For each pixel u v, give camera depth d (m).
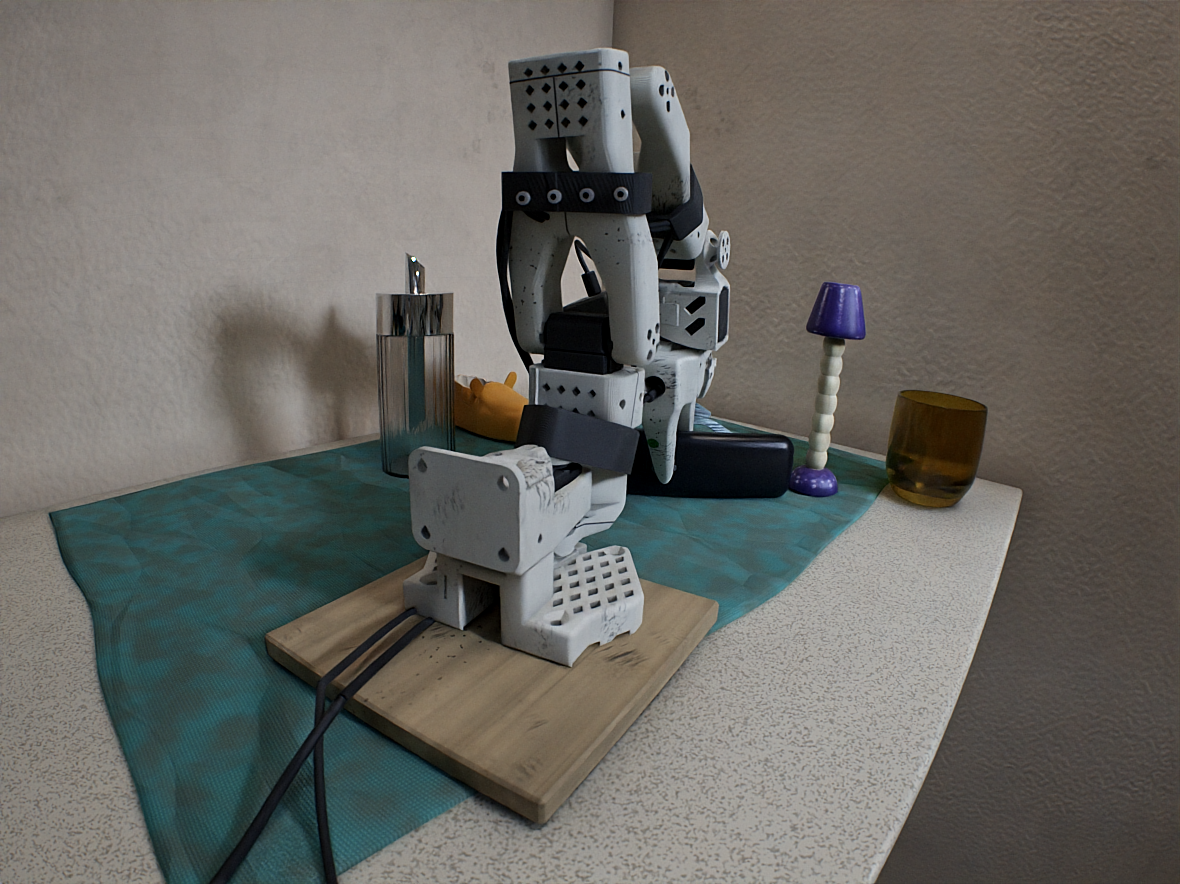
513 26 0.610
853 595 0.334
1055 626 0.528
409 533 0.387
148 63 0.359
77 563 0.302
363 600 0.280
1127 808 0.478
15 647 0.222
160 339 0.433
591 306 0.436
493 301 0.694
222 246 0.454
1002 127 0.473
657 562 0.366
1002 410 0.535
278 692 0.230
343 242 0.539
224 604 0.288
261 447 0.524
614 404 0.290
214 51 0.396
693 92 0.675
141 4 0.334
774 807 0.190
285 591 0.307
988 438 0.549
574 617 0.250
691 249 0.354
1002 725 0.577
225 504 0.410
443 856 0.167
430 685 0.225
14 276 0.329
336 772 0.192
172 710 0.207
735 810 0.190
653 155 0.285
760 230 0.664
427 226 0.604
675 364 0.386
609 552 0.313
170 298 0.431
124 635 0.247
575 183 0.250
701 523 0.424
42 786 0.154
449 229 0.625
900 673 0.262
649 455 0.454
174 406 0.454
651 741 0.223
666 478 0.446
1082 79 0.408
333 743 0.207
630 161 0.256
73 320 0.374
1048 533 0.523
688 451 0.452
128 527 0.359
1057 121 0.437
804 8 0.562
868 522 0.438
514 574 0.240
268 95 0.444
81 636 0.243
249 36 0.413
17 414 0.353
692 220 0.327
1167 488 0.437
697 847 0.175
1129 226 0.418
